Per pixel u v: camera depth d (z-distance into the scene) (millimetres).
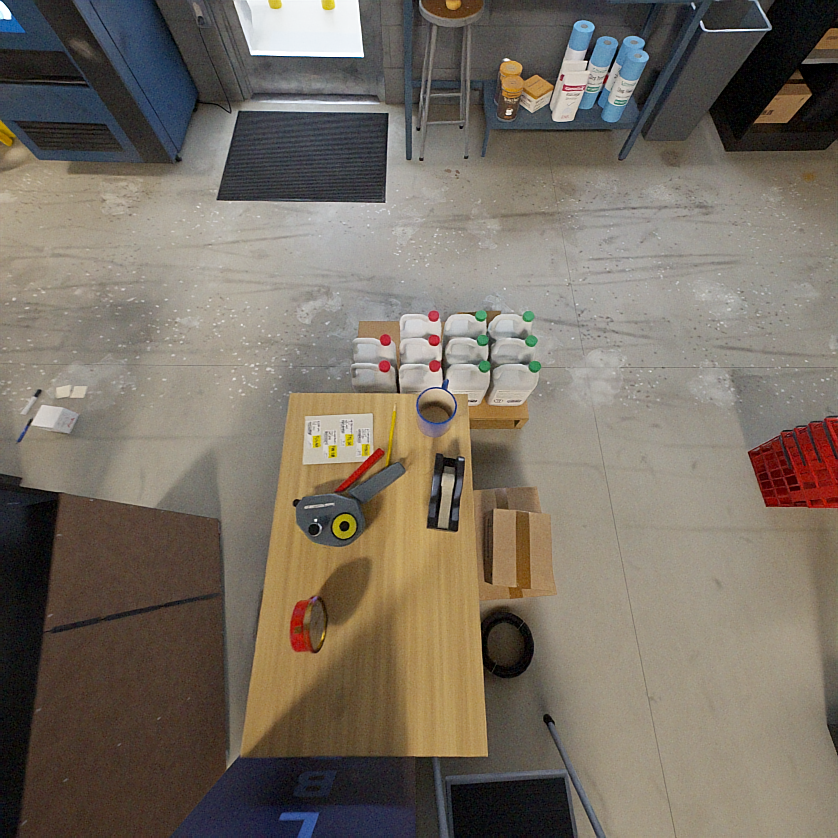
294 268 2081
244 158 2377
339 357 1883
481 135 2482
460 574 697
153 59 2077
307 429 795
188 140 2441
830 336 1943
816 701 1388
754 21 2029
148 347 1895
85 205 2232
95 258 2093
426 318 1474
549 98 2259
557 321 1968
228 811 587
